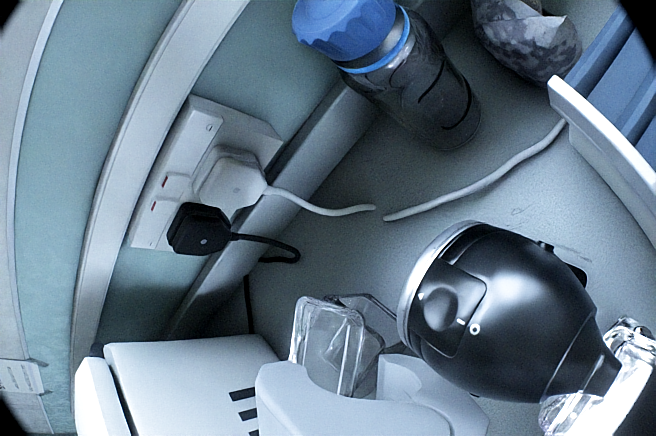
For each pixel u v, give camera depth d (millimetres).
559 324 54
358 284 314
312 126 298
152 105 200
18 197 190
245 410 264
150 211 251
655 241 123
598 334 52
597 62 101
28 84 141
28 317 280
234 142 247
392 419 95
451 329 71
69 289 295
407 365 147
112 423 174
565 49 157
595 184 181
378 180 315
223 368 288
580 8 180
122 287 343
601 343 51
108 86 185
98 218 239
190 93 226
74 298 303
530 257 68
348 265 324
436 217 271
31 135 168
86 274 273
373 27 138
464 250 79
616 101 100
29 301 267
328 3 139
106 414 176
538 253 69
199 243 276
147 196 245
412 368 141
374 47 150
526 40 164
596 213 179
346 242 330
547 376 52
